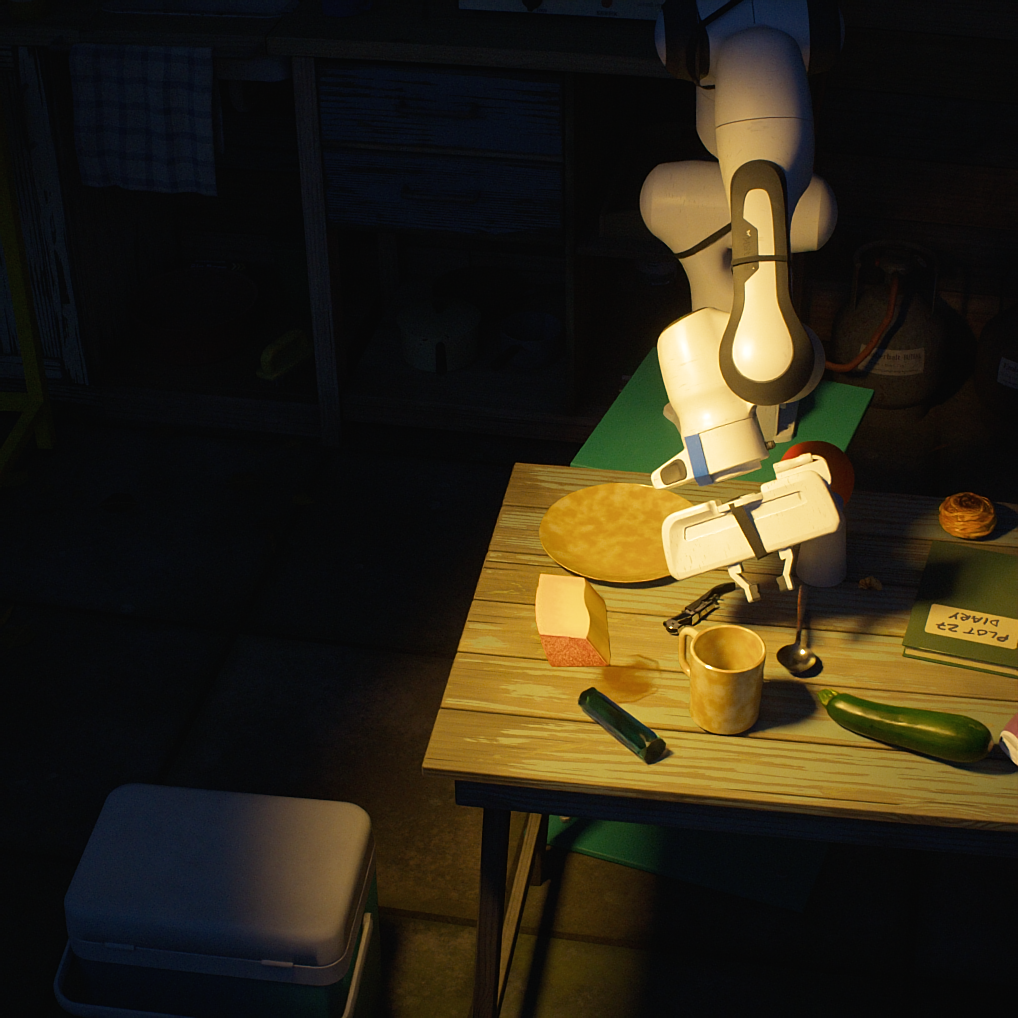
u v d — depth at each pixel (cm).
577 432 374.4
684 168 244.5
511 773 203.4
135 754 311.2
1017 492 370.4
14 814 299.4
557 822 295.1
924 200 390.6
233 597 345.9
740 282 201.4
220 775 307.0
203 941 235.9
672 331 210.9
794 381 199.8
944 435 387.7
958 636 218.3
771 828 204.9
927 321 380.3
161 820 250.1
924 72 375.2
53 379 390.6
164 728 316.5
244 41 336.8
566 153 340.8
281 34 336.1
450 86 337.3
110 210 388.6
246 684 325.8
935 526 239.5
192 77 336.0
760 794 200.0
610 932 278.0
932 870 286.9
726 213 242.3
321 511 368.1
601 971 271.7
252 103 381.9
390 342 397.2
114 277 394.8
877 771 202.6
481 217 350.9
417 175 348.6
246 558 355.7
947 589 225.6
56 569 353.5
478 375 385.7
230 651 333.3
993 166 383.8
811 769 203.1
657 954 274.2
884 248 398.9
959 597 224.3
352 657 331.5
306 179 353.5
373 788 304.2
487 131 340.9
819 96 354.2
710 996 267.4
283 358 389.7
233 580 350.1
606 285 397.1
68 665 330.3
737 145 206.2
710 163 245.3
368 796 302.7
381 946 276.3
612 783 201.9
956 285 400.2
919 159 386.5
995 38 368.1
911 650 217.9
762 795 199.9
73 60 337.5
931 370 382.2
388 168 349.0
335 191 353.8
